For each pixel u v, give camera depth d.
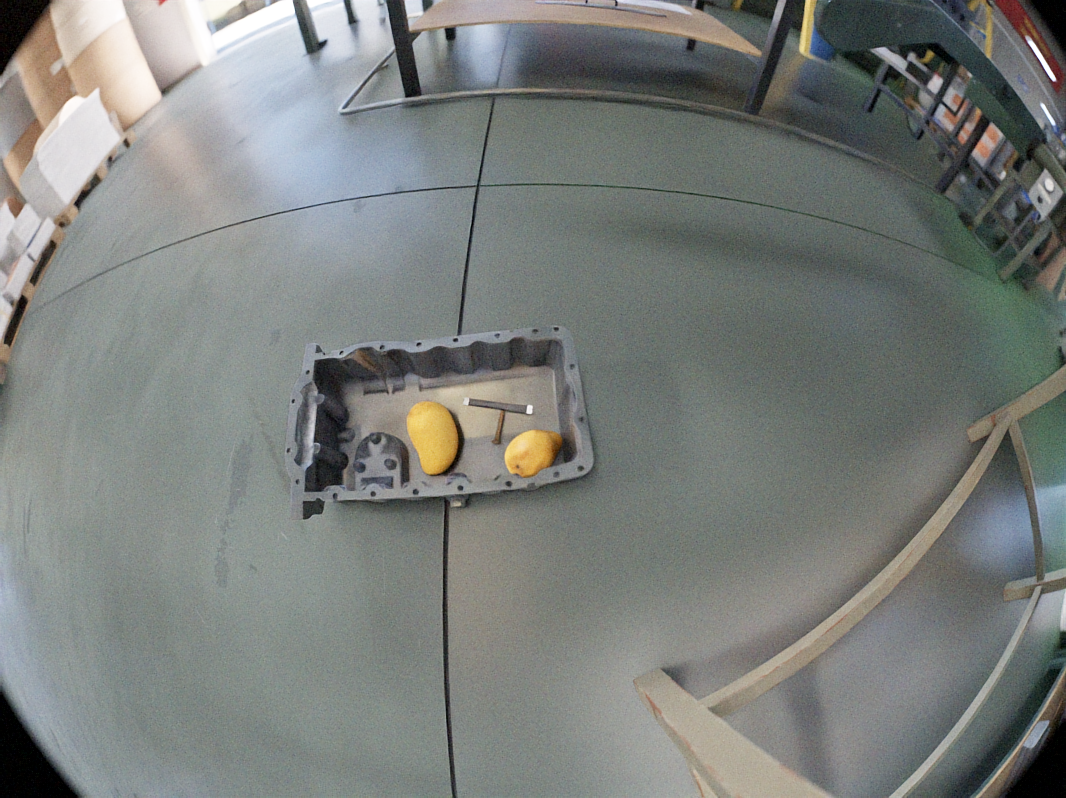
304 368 0.527
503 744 0.406
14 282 0.657
